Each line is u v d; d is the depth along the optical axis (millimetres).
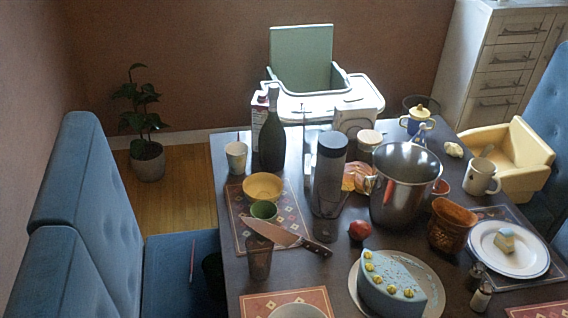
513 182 1709
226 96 2714
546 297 1140
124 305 1238
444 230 1188
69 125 1233
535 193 1899
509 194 1751
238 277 1161
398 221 1263
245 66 2617
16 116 1543
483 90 2588
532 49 2476
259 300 1104
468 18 2485
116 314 1103
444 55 2758
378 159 1296
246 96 2739
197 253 1563
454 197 1421
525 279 1176
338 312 1090
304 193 1415
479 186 1399
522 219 1354
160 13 2346
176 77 2580
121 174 2608
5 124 1451
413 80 2892
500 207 1384
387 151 1305
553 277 1183
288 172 1493
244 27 2474
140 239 1603
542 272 1173
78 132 1214
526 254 1236
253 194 1386
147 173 2491
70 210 1003
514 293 1147
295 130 1683
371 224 1320
